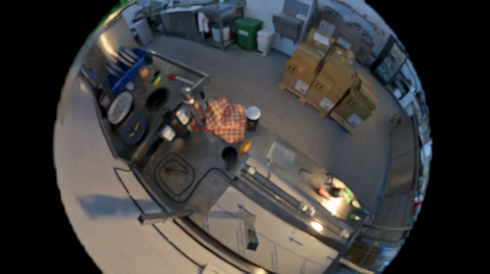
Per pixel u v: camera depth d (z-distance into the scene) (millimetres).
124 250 178
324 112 1643
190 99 557
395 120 1583
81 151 267
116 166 489
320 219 607
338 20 1690
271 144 750
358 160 1571
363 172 1513
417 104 1178
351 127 1571
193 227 560
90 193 210
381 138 1688
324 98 1481
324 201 648
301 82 1539
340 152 1611
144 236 300
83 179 209
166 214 371
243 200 615
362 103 1182
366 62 2250
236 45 2268
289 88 1765
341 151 1616
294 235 555
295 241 544
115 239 182
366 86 1123
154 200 574
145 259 213
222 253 490
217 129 755
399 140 1276
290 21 1249
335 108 1578
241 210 597
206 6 1463
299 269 484
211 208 602
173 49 2317
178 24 1891
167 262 268
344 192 642
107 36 538
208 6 1467
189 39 2426
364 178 1484
